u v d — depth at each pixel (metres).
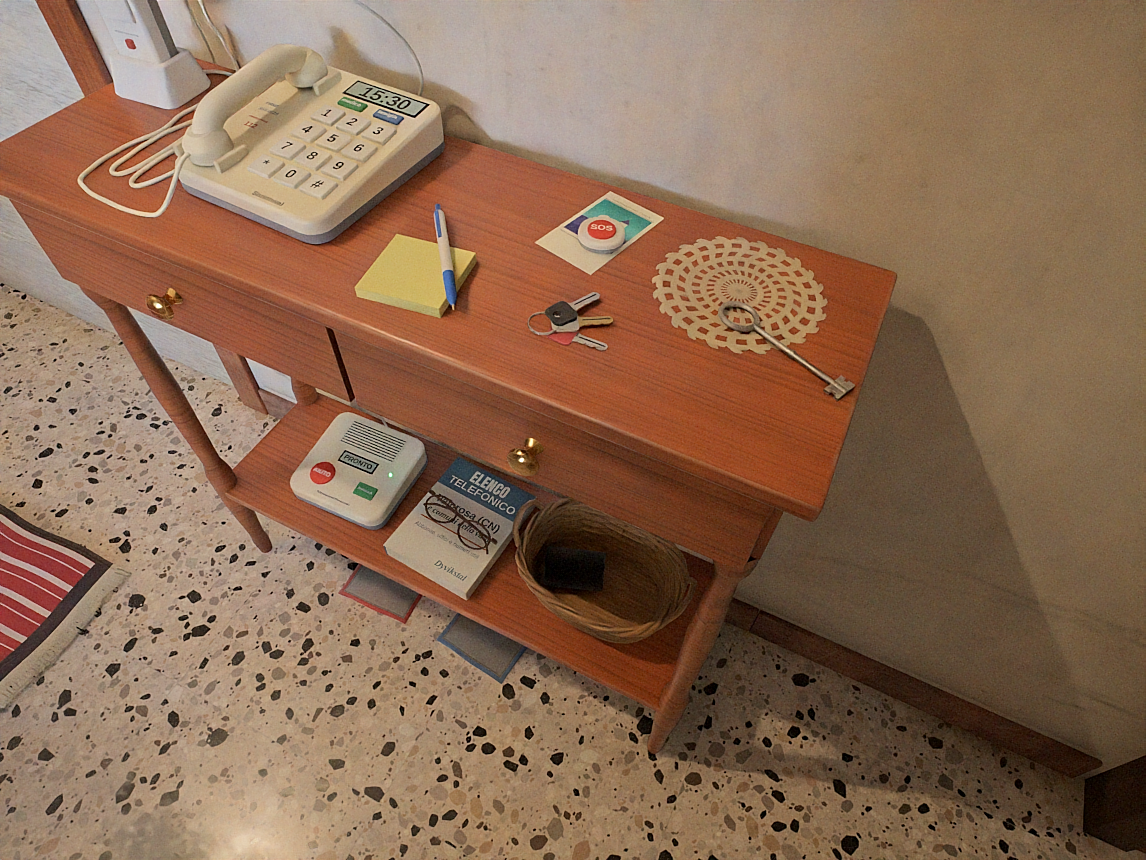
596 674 0.995
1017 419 0.722
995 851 1.068
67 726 1.137
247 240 0.642
